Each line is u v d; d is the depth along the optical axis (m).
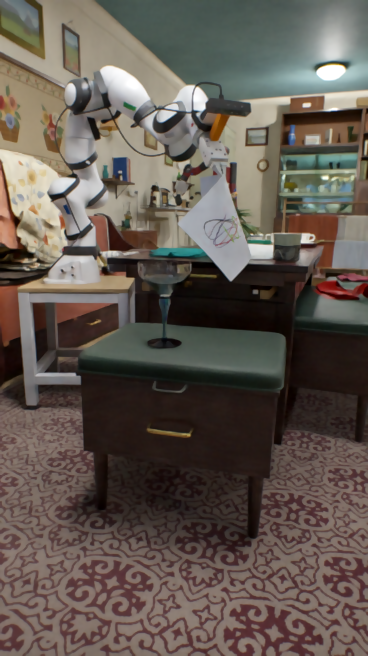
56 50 3.097
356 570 0.916
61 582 0.876
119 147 4.081
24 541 0.987
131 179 4.370
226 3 3.435
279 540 1.000
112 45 3.800
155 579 0.886
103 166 3.706
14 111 2.752
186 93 1.279
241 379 0.892
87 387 1.003
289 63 4.700
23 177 1.899
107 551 0.960
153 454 0.998
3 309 1.850
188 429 0.962
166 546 0.977
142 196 4.647
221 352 0.986
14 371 2.006
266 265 1.196
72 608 0.817
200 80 5.299
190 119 1.254
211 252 1.176
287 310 1.319
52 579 0.883
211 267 1.250
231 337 1.113
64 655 0.729
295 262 1.264
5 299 1.850
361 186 5.600
